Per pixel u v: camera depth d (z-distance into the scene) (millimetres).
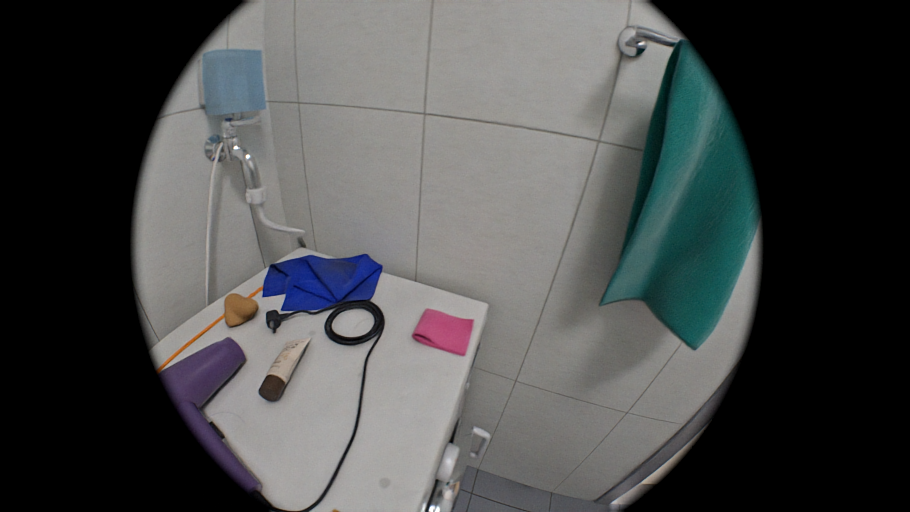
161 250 434
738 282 421
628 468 737
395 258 658
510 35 391
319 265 593
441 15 406
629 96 374
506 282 586
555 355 629
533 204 495
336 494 269
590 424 696
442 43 426
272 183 657
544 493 925
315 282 570
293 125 588
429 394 397
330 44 482
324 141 580
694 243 359
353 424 345
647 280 436
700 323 336
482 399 787
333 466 296
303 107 560
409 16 421
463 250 586
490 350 688
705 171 330
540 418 746
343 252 707
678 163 306
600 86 382
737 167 291
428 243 607
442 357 457
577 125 417
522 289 580
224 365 346
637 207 384
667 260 402
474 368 738
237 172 558
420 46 438
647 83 358
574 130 421
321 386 386
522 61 402
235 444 291
